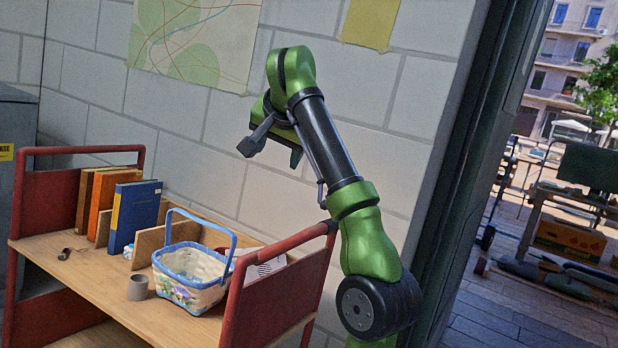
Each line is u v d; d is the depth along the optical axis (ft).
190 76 5.225
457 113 4.347
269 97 2.089
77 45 6.277
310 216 4.571
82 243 4.252
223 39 4.929
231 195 5.084
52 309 4.604
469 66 4.161
